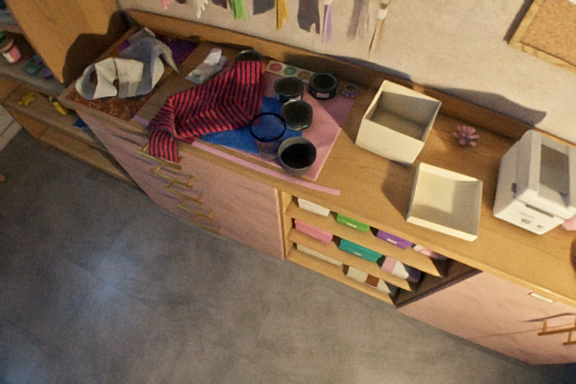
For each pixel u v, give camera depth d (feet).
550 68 1.994
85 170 5.999
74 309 4.780
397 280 3.803
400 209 2.318
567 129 2.315
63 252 5.221
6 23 2.444
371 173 2.462
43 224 5.466
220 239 5.336
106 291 4.925
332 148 2.573
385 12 2.038
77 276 5.030
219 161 2.525
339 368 4.428
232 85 2.878
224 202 3.587
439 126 2.681
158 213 5.563
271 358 4.496
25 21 2.363
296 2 2.472
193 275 5.056
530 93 2.237
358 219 2.349
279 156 2.250
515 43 1.935
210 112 2.695
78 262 5.142
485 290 2.617
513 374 4.304
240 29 2.959
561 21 1.656
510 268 2.103
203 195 3.698
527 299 2.412
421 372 4.379
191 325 4.703
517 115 2.455
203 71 2.909
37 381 4.242
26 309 4.751
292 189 2.401
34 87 3.501
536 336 3.042
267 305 4.840
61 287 4.939
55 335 4.582
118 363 4.430
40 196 5.739
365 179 2.437
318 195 2.374
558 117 2.274
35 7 2.385
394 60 2.565
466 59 2.267
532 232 2.225
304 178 2.443
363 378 4.361
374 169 2.479
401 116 2.704
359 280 4.578
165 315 4.767
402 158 2.437
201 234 5.378
